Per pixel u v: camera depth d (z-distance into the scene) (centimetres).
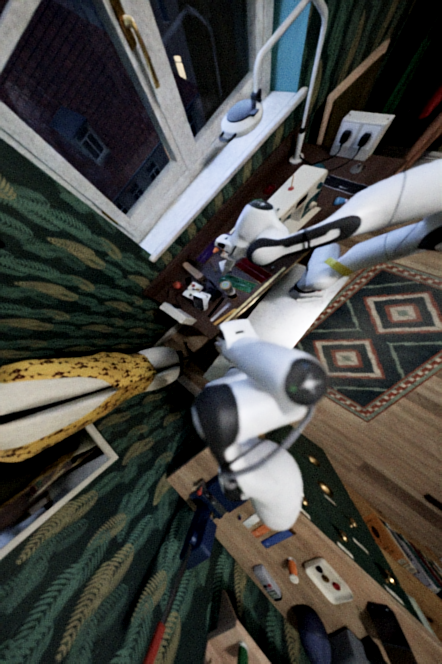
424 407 114.7
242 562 60.9
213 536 51.8
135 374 64.9
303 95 66.0
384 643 43.4
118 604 42.1
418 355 118.1
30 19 32.4
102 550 48.1
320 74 66.6
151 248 80.7
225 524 64.0
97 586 42.7
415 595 76.7
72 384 44.7
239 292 87.5
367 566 55.2
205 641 44.3
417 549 101.1
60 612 37.5
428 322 118.3
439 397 112.9
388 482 116.3
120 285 82.3
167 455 85.4
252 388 21.0
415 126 111.0
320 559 53.4
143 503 62.8
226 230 93.8
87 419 47.6
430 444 111.8
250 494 22.3
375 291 129.9
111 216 66.3
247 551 60.8
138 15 39.0
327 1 50.5
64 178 50.3
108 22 38.0
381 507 116.1
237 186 82.8
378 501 116.9
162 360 86.1
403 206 27.2
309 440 124.6
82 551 46.1
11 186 38.6
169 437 95.9
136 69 44.3
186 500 69.7
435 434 111.6
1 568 38.2
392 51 81.7
